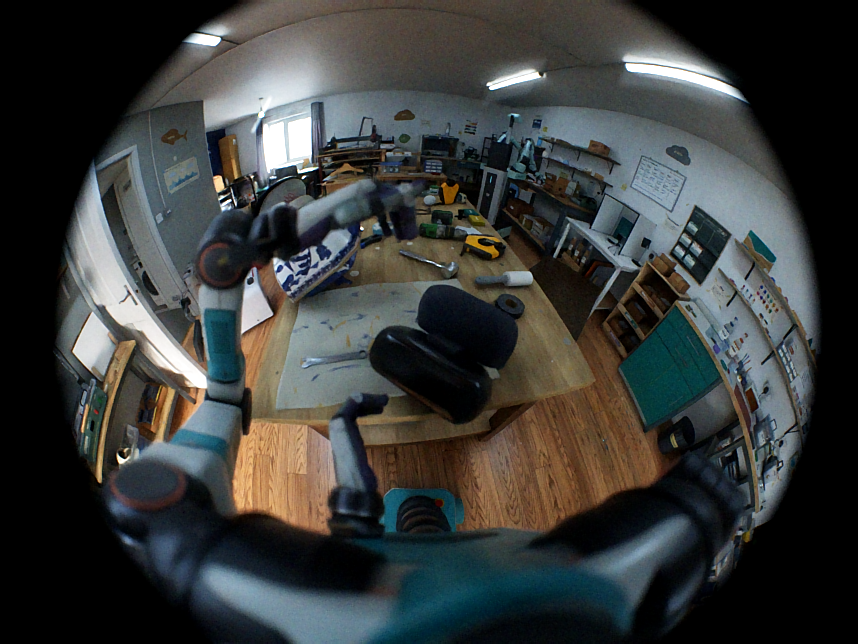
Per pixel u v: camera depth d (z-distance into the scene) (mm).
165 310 1443
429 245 874
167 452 64
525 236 3210
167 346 662
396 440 928
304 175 3095
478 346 419
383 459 1065
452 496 801
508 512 906
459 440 1183
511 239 3030
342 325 554
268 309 1535
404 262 772
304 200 2282
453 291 443
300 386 427
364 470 196
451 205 1277
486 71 1386
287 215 166
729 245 566
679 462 81
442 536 169
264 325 1551
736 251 505
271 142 2795
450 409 329
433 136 3213
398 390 455
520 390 483
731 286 631
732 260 571
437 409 338
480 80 1765
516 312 621
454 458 1110
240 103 1100
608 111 1234
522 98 2195
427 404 345
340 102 2562
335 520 155
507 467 1086
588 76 715
